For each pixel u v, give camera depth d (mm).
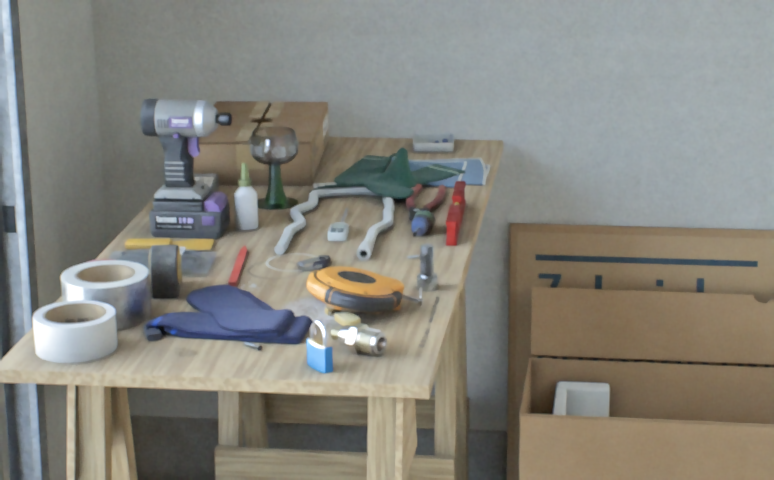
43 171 3213
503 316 3549
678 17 3322
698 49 3335
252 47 3448
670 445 3158
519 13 3359
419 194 3035
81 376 2285
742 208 3416
